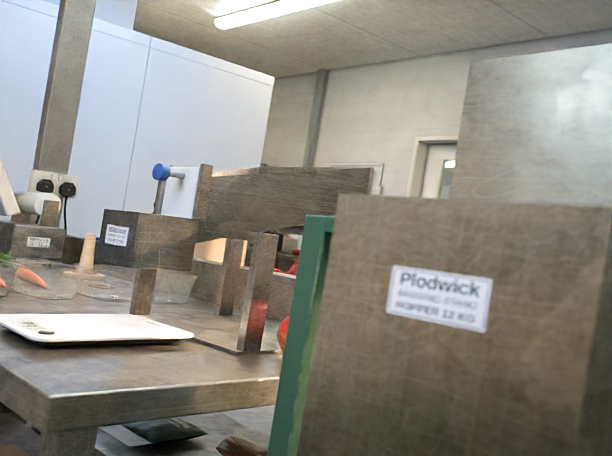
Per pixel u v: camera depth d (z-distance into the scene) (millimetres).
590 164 462
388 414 407
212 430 2095
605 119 458
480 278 372
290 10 4678
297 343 690
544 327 342
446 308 386
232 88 4464
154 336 838
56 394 578
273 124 7009
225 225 926
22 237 1715
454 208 391
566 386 330
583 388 324
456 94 5371
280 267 5974
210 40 5925
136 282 1068
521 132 503
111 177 3937
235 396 711
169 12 5265
